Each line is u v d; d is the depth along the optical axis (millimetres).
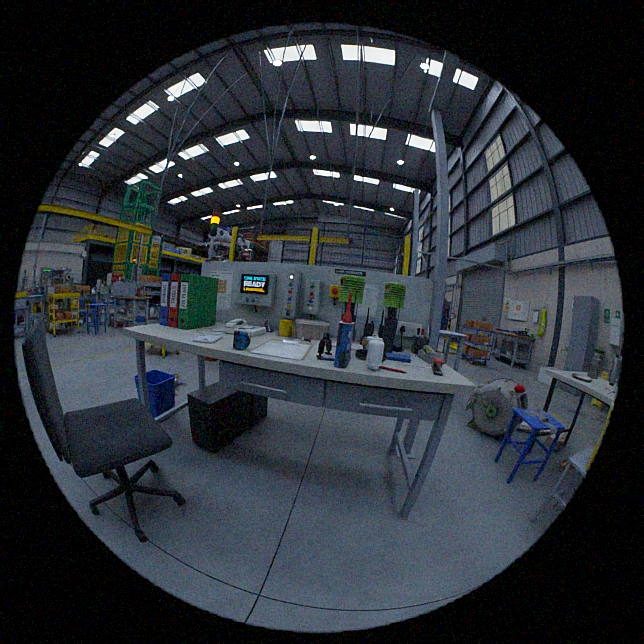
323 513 891
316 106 8959
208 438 1203
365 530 788
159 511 672
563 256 3120
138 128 7758
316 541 719
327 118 9178
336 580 516
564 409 1880
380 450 1467
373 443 1556
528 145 3389
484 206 7111
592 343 2113
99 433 549
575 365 2410
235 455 1246
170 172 14108
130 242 12045
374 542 714
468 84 4232
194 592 315
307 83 7185
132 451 554
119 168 10915
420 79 5277
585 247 2288
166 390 1437
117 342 3055
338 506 943
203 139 10526
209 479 991
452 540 651
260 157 14703
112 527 425
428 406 779
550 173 2813
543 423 910
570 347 2618
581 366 2234
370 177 14644
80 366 1801
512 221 5359
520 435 1514
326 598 423
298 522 820
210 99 7695
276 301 1484
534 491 780
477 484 1021
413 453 1415
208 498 858
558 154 2102
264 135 12058
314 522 829
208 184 16884
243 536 689
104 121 4931
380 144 11367
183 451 1157
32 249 3856
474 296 7825
